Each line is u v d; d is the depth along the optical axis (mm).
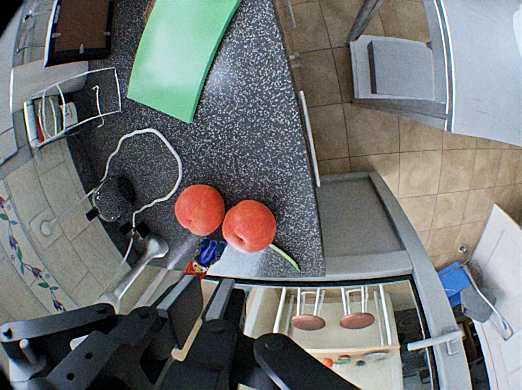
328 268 553
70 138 276
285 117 245
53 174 238
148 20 164
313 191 299
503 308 705
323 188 1092
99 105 262
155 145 296
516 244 716
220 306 65
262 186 304
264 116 249
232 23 182
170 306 58
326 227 774
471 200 1079
